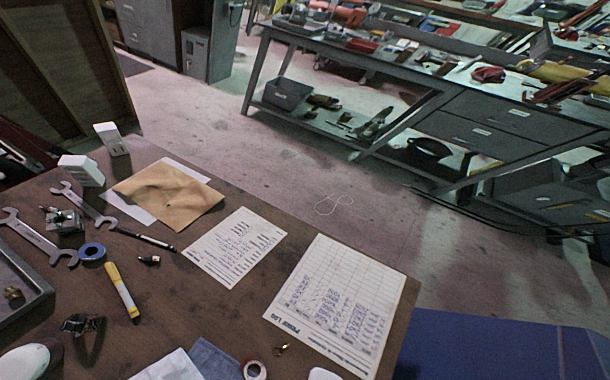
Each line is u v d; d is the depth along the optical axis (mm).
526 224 1675
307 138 2064
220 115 2154
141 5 2099
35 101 1349
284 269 414
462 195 1761
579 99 1135
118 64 1480
